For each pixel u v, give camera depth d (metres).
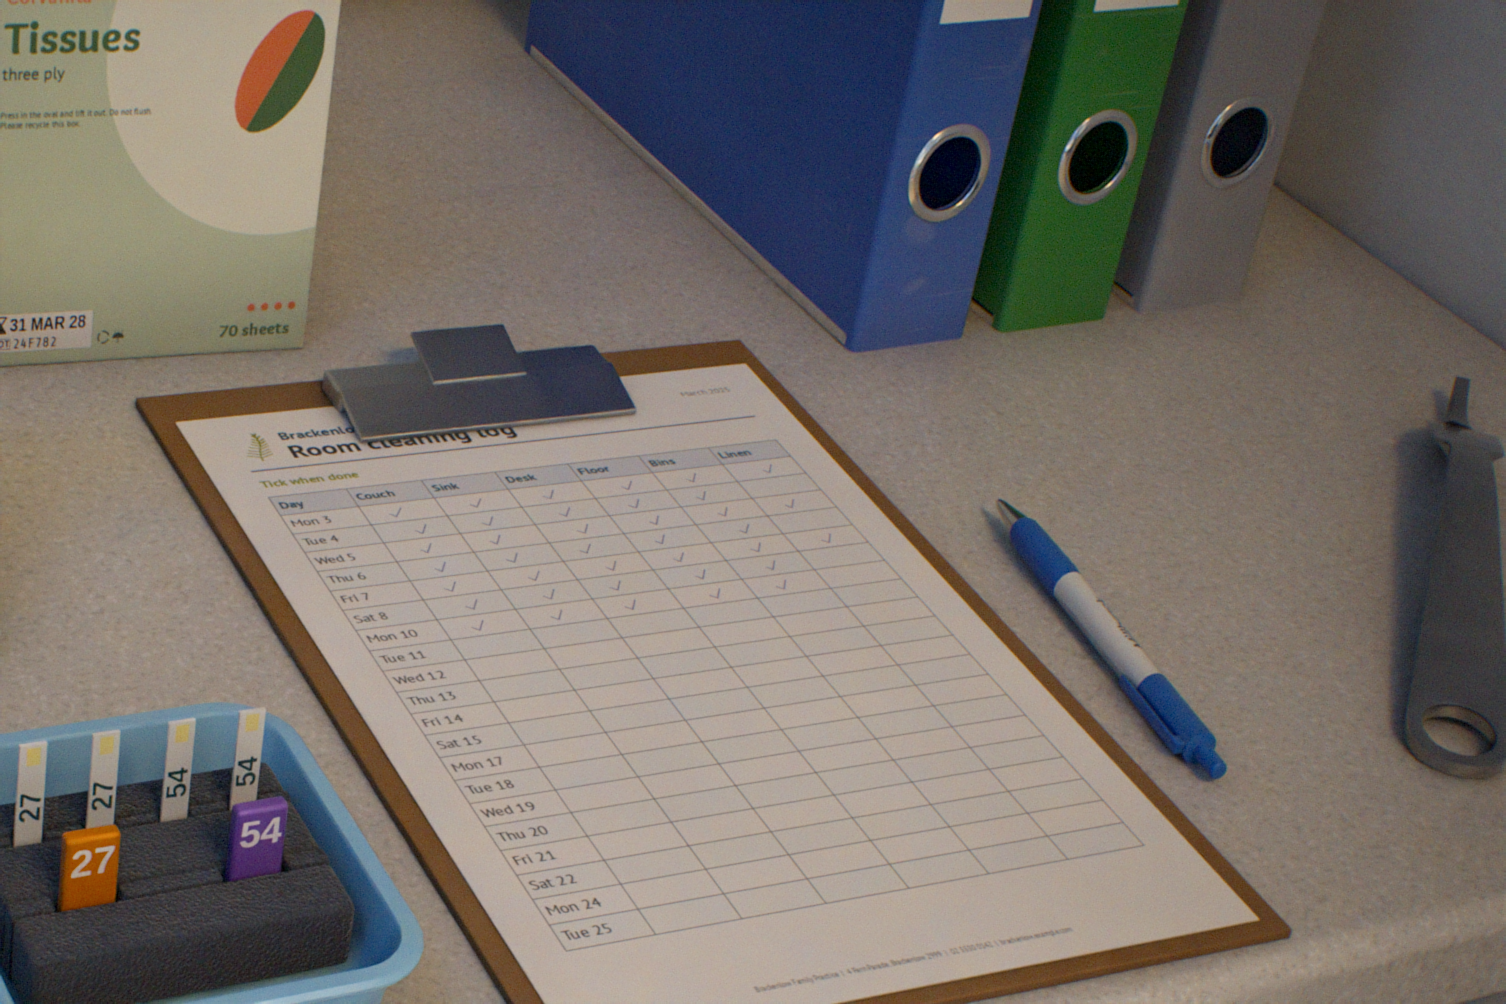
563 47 1.200
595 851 0.797
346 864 0.755
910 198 1.025
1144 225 1.097
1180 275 1.105
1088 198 1.062
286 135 0.958
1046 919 0.799
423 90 1.185
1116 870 0.821
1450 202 1.139
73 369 0.973
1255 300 1.130
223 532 0.900
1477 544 0.963
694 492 0.954
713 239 1.111
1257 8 1.051
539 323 1.040
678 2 1.119
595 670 0.866
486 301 1.048
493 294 1.053
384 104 1.169
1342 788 0.874
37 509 0.903
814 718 0.861
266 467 0.933
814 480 0.970
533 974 0.753
